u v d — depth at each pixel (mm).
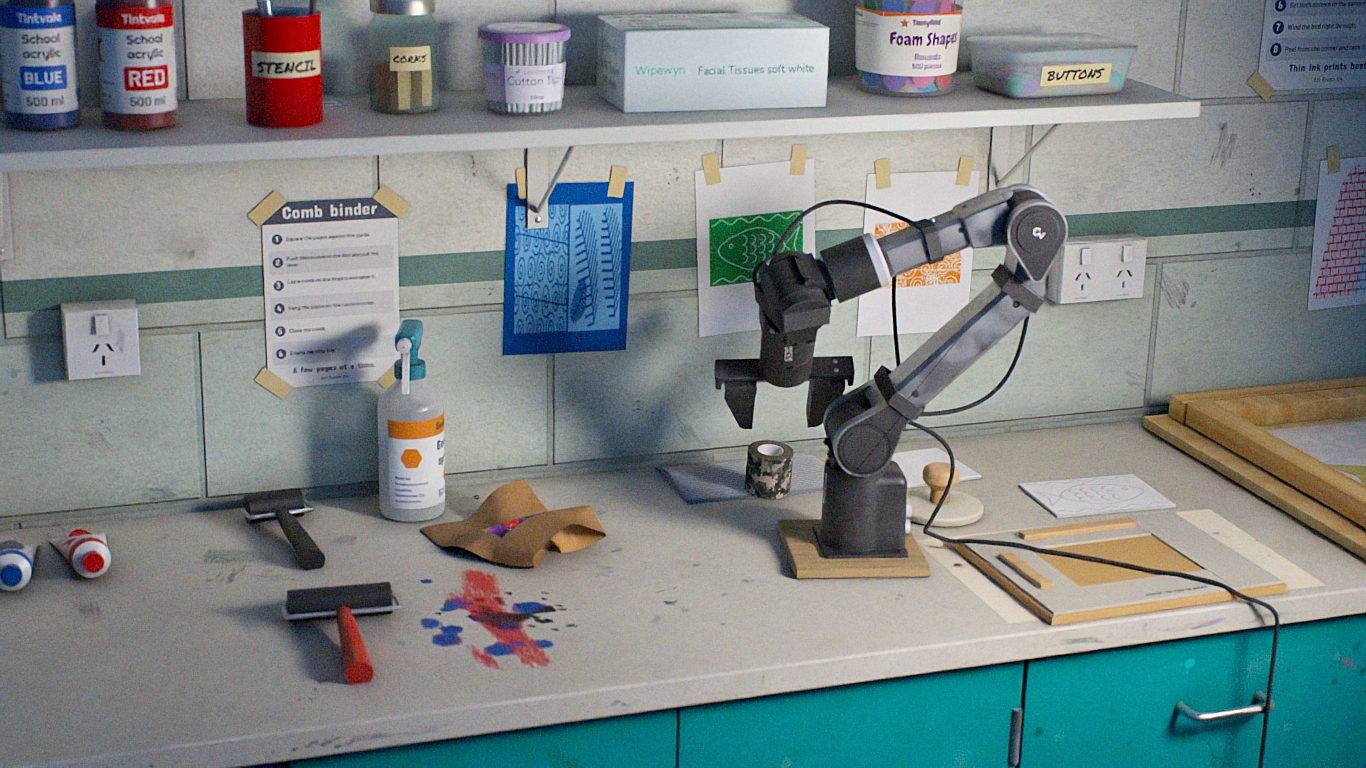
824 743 2108
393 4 2159
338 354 2383
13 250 2232
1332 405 2715
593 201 2431
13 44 2041
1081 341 2709
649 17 2303
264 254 2321
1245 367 2807
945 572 2266
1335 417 2722
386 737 1921
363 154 2081
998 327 2216
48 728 1880
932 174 2565
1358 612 2261
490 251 2409
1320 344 2837
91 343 2255
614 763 2034
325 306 2362
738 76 2253
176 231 2284
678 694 2010
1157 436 2706
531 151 2384
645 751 2041
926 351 2240
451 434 2459
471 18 2322
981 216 2177
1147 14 2600
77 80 2082
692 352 2531
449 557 2272
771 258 2210
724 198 2484
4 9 2034
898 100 2341
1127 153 2649
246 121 2139
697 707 2046
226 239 2304
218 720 1902
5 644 2041
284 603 2148
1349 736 2339
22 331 2261
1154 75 2629
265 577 2209
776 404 2590
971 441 2670
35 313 2260
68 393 2297
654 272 2484
